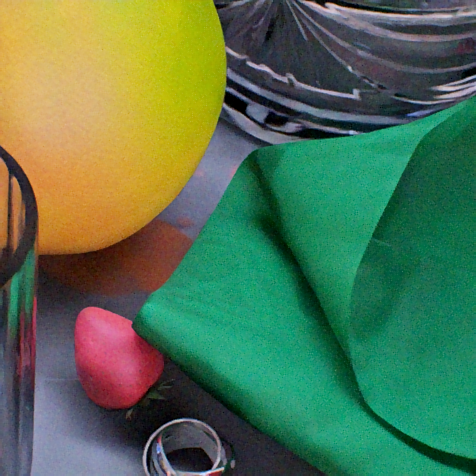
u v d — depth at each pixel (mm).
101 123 355
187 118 373
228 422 375
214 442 360
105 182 365
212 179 447
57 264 411
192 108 374
